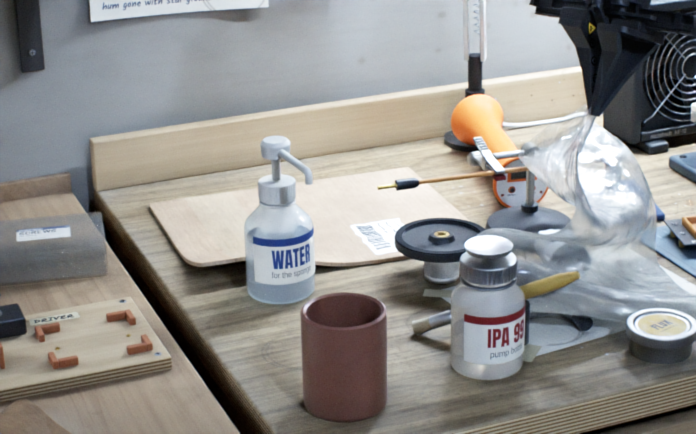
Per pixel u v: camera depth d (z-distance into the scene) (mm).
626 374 1227
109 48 1601
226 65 1657
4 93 1574
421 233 1402
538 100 1786
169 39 1622
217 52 1648
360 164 1679
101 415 1185
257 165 1680
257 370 1249
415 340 1292
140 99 1633
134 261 1504
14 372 1226
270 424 1169
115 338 1279
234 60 1658
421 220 1421
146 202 1591
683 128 1704
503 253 1193
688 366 1236
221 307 1358
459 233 1400
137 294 1386
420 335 1300
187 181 1644
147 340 1259
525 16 1774
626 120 1683
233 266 1438
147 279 1464
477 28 1756
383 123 1720
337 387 1155
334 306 1195
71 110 1608
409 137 1739
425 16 1726
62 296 1385
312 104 1711
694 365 1237
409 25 1722
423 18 1726
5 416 1105
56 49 1579
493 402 1191
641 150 1702
